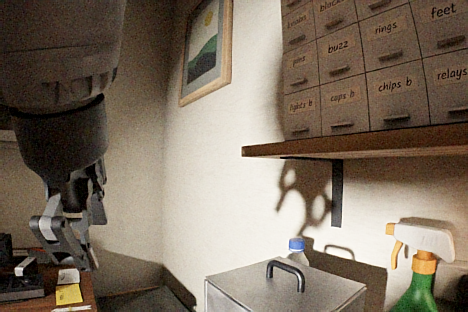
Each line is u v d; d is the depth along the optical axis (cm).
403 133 20.8
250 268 36.3
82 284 65.4
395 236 28.2
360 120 25.6
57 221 13.6
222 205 80.5
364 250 40.5
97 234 108.6
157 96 132.1
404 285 33.3
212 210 85.7
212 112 89.5
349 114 26.8
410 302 24.4
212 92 90.5
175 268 113.1
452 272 25.2
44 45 9.9
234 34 80.7
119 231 115.6
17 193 87.0
